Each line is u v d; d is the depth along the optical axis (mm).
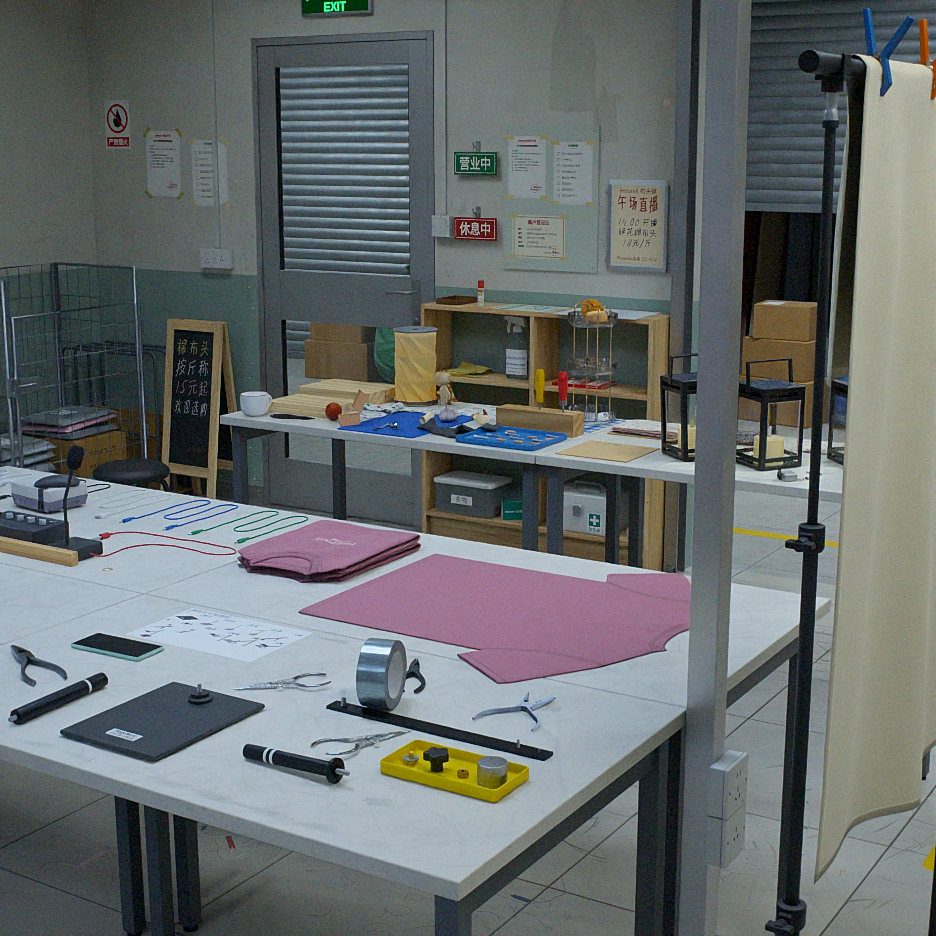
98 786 2230
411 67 6206
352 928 3283
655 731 2383
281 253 6752
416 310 6409
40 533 3389
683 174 5576
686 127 5536
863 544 2015
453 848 1993
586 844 3673
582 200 5899
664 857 2527
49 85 6964
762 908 3362
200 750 2310
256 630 2868
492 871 1975
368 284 6522
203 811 2121
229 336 6988
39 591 3114
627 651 2736
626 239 5831
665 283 5789
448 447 4590
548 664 2672
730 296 2287
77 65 7094
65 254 7171
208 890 3448
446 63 6113
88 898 3409
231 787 2179
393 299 6468
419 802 2131
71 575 3227
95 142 7209
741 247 2302
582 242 5933
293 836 2038
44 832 3733
